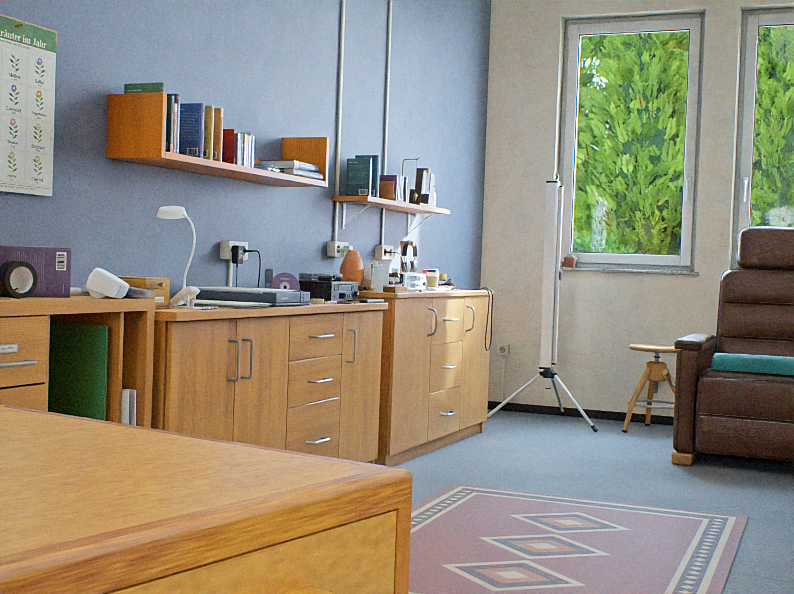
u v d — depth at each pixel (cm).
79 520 80.0
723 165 664.9
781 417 515.2
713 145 667.0
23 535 75.2
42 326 283.5
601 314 694.9
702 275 670.4
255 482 95.9
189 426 343.2
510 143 717.1
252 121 449.7
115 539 75.4
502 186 719.6
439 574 328.8
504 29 717.8
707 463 544.5
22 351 277.1
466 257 698.4
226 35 428.9
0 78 316.1
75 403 316.4
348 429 450.6
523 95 713.3
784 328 580.4
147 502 86.6
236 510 85.4
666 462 543.1
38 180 332.4
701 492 470.9
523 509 422.1
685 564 350.2
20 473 96.2
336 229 522.3
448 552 354.5
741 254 598.8
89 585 73.1
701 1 668.8
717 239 666.7
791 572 347.4
